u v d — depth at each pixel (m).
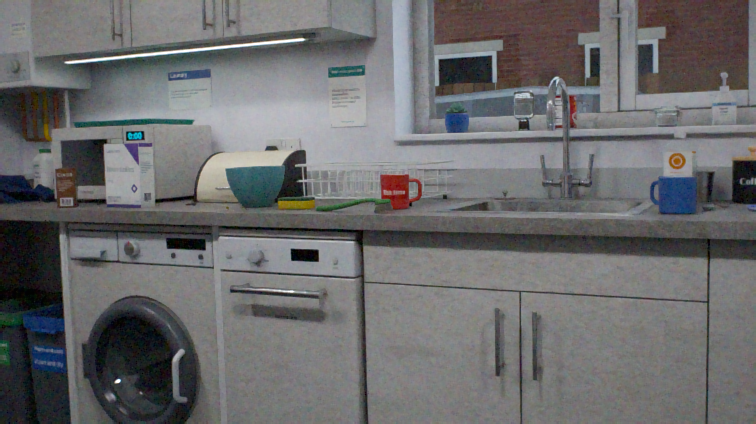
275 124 2.924
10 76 3.085
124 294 2.538
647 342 1.827
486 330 1.998
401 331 2.103
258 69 2.936
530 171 2.500
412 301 2.081
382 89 2.722
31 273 3.533
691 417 1.797
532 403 1.961
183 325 2.452
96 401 2.635
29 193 2.990
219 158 2.768
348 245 2.122
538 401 1.954
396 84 2.717
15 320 2.842
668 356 1.809
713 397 1.773
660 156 2.343
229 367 2.337
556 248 1.902
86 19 2.848
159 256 2.455
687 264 1.774
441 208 2.170
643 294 1.822
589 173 2.349
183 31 2.661
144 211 2.406
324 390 2.198
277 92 2.909
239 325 2.308
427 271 2.055
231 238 2.290
